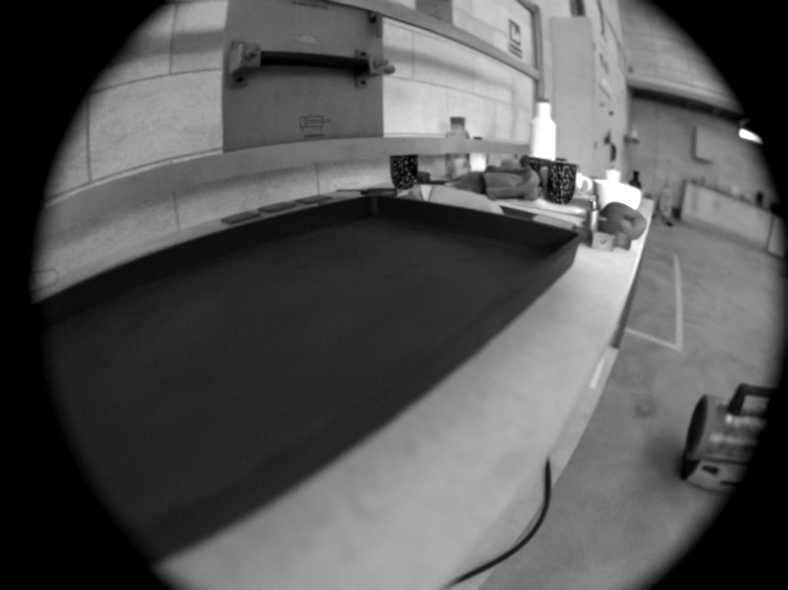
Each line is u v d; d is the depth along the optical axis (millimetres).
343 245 409
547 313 261
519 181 754
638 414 1168
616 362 1517
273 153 485
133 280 287
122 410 141
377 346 217
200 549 85
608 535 709
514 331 238
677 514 683
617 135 2616
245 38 369
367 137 625
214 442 136
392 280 312
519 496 133
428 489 126
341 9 462
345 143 584
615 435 1089
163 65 453
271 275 327
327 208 476
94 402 140
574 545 709
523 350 217
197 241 343
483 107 1368
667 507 726
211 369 188
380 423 148
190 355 199
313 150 539
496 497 120
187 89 525
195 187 632
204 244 350
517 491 122
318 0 421
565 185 679
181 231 559
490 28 1233
